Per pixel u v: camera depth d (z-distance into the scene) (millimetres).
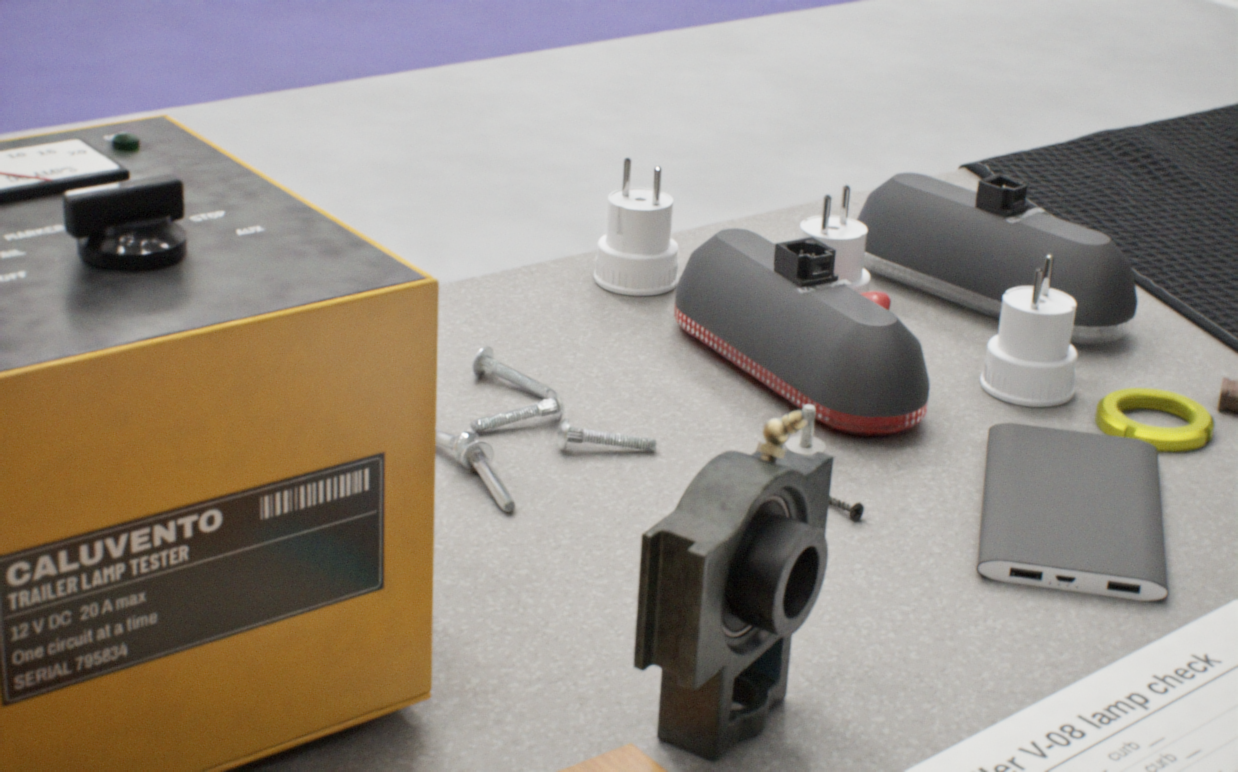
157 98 3750
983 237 1079
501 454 922
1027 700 766
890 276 1134
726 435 950
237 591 664
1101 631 812
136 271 661
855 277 1067
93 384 607
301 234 696
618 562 842
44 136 772
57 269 659
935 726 748
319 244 689
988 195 1083
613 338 1041
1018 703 764
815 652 788
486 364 987
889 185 1123
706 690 712
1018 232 1071
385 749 719
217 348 628
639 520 874
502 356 1015
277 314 637
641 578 686
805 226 1069
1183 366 1045
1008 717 755
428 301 668
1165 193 1272
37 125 3584
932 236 1097
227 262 671
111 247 659
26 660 627
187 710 670
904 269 1145
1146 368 1041
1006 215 1079
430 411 685
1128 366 1042
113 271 660
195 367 625
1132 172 1302
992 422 976
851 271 1064
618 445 927
